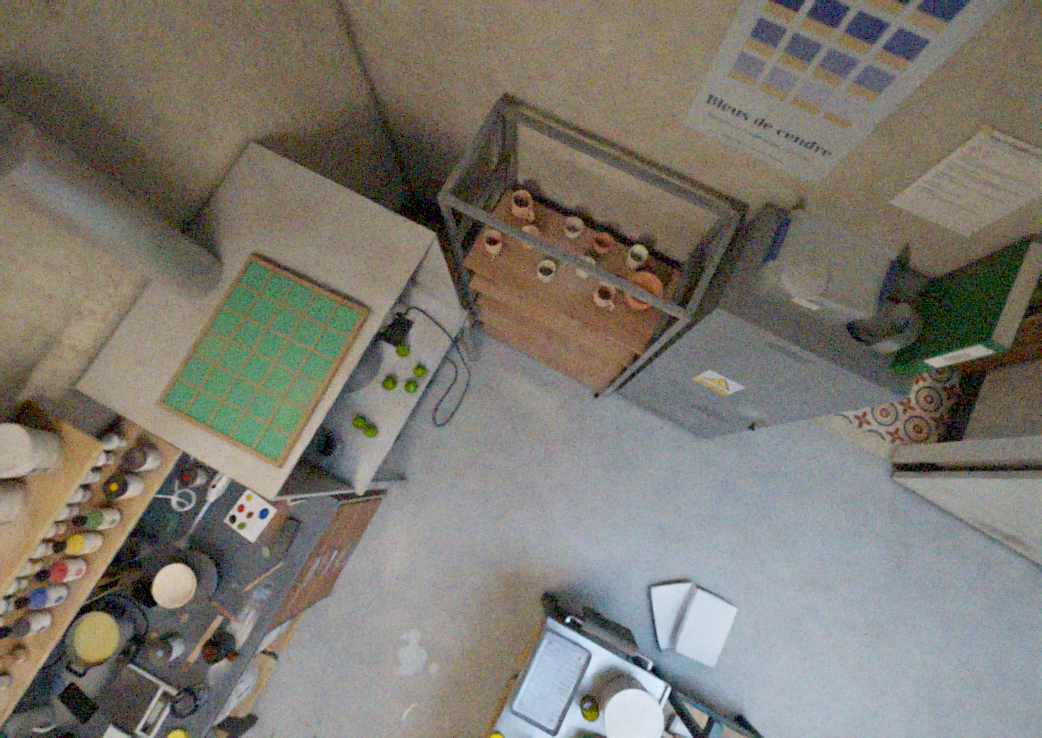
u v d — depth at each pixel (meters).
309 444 2.176
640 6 1.201
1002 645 2.806
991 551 2.901
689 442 3.021
